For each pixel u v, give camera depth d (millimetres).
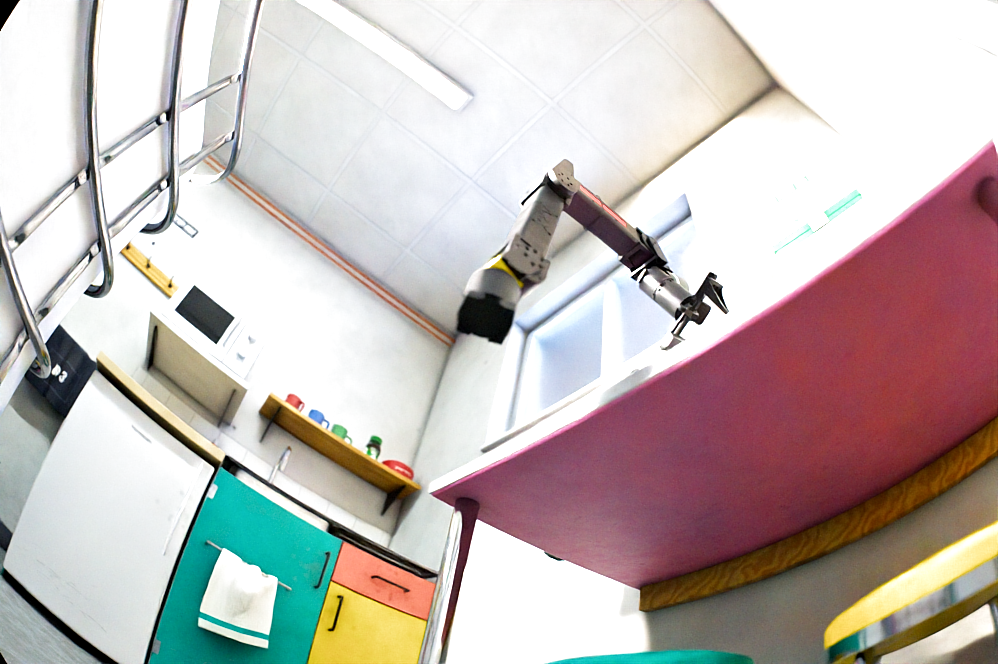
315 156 2397
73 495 810
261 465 1890
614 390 558
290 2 1740
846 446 555
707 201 1737
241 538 1190
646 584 950
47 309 416
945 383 445
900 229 334
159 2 392
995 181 247
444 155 2335
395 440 2493
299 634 1142
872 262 367
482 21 1821
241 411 1947
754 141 1684
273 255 2472
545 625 1129
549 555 958
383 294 2938
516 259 568
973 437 498
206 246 2158
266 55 1958
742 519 711
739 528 734
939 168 292
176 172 671
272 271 2423
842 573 626
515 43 1885
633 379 542
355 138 2307
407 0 1759
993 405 450
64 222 422
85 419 947
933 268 348
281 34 1873
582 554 856
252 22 658
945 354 414
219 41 1863
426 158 2357
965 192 279
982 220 288
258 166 2460
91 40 283
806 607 643
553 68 1951
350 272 2755
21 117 235
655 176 2229
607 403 559
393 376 2694
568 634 1052
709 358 485
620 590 1033
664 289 883
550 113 2113
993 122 256
